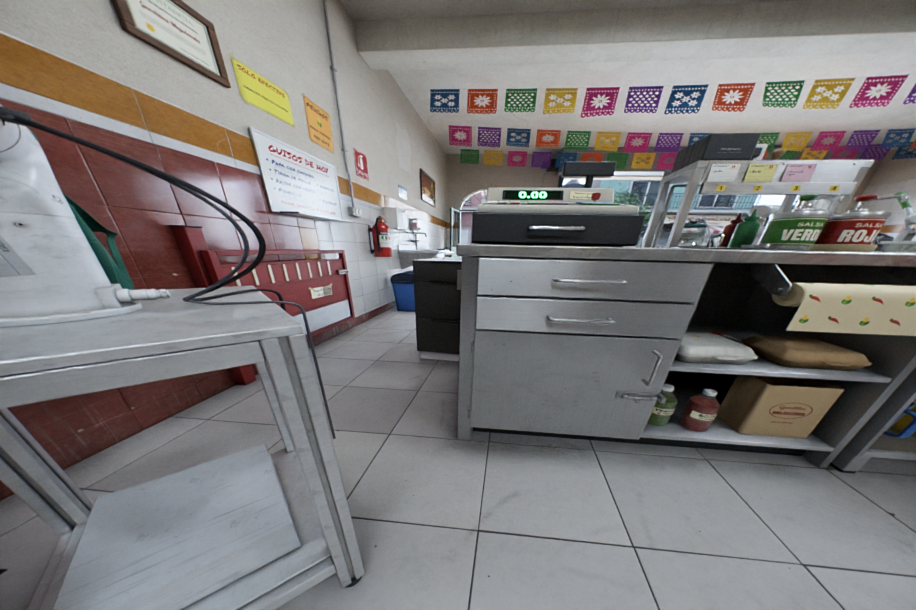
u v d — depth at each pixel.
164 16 0.938
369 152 2.308
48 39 0.725
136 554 0.435
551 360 0.791
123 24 0.845
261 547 0.471
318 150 1.728
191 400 1.145
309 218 1.699
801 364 0.786
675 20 1.797
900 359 0.733
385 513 0.707
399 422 1.074
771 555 0.629
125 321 0.314
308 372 0.341
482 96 2.614
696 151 0.920
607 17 1.819
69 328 0.285
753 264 0.682
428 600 0.535
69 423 0.823
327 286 1.810
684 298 0.681
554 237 0.660
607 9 1.803
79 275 0.317
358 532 0.658
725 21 1.778
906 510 0.748
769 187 0.879
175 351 0.261
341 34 1.828
